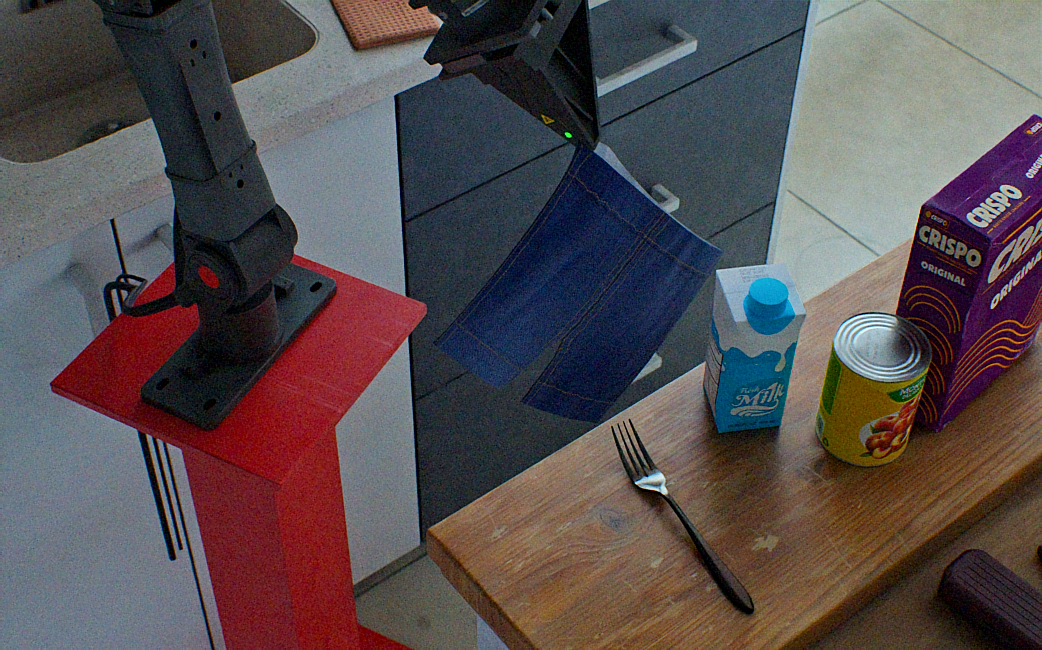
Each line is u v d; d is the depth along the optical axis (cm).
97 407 124.4
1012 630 112.2
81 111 172.0
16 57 167.2
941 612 116.6
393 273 170.6
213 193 113.2
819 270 261.7
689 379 128.9
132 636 178.1
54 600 165.6
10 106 169.8
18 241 132.2
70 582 165.6
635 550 116.0
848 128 290.5
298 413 123.8
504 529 117.3
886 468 122.2
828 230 269.2
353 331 130.6
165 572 175.2
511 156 172.1
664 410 126.3
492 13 89.4
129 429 157.7
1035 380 129.4
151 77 107.8
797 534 117.4
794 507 119.2
